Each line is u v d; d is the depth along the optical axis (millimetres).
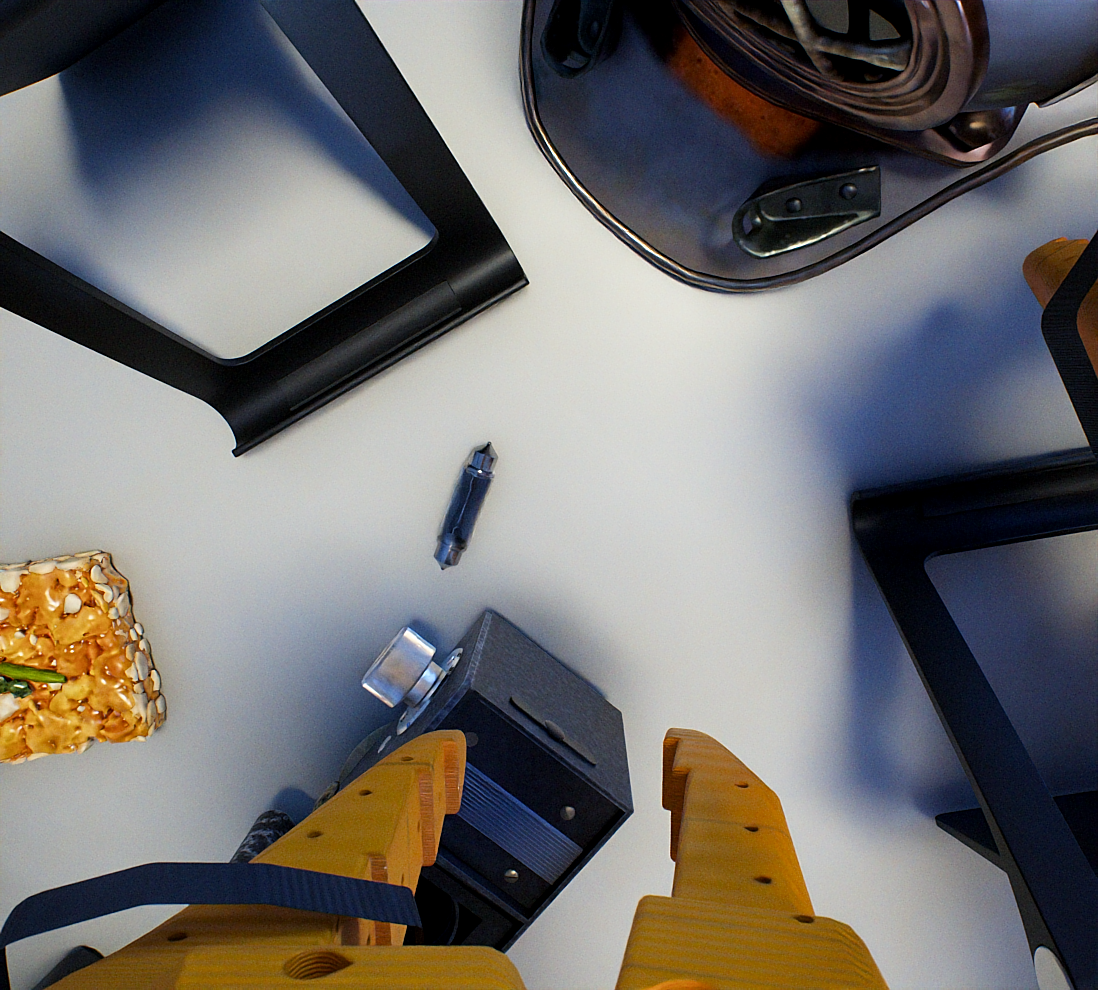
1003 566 215
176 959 74
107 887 76
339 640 221
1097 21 88
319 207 199
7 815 233
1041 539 213
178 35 192
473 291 199
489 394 208
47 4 112
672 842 116
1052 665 220
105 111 196
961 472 210
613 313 203
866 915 235
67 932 240
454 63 193
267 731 226
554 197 198
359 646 221
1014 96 105
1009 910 234
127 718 212
